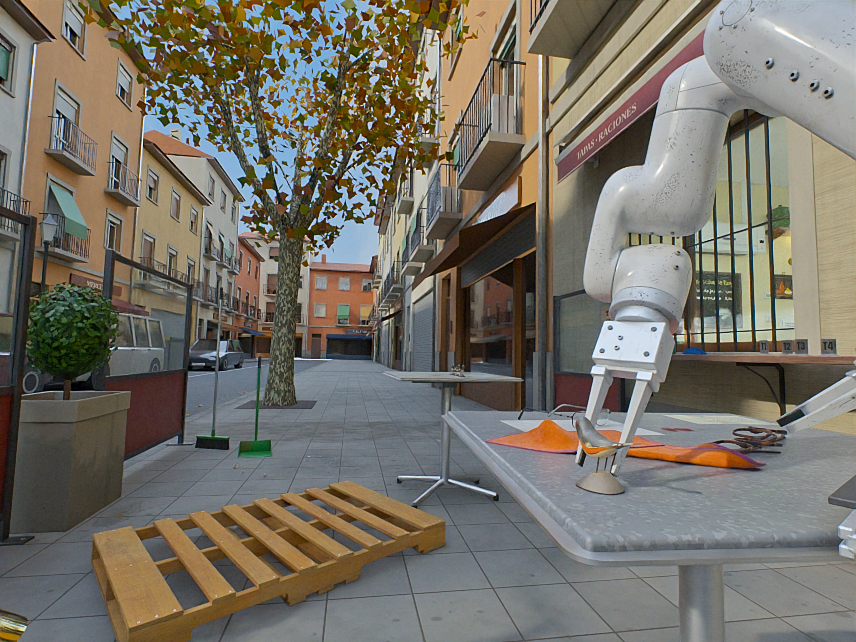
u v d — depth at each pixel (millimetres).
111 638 1302
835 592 1650
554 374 4515
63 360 2138
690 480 474
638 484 455
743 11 371
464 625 1401
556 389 4487
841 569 1834
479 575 1720
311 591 1534
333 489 2477
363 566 1772
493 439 665
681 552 320
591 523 346
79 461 2124
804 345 1949
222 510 2078
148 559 1561
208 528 1841
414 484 2892
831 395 579
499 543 2015
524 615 1462
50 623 1366
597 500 401
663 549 323
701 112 492
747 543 329
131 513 2283
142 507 2371
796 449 653
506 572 1748
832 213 2015
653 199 515
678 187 503
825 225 2044
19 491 2020
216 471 3098
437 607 1497
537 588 1633
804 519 364
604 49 3893
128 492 2611
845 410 545
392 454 3730
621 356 491
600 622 1432
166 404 3590
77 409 2080
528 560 1854
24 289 1980
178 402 3840
